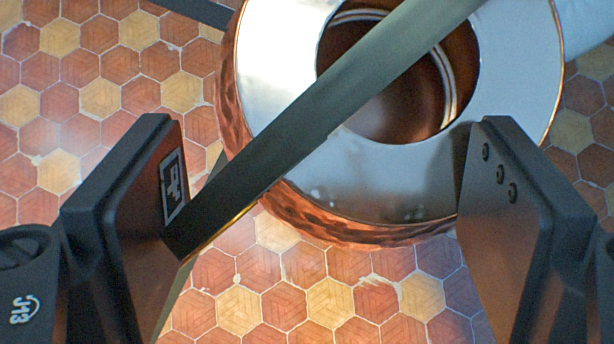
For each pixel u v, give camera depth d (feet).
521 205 0.250
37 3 1.892
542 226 0.229
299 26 0.370
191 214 0.242
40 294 0.188
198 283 1.670
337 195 0.376
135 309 0.263
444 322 1.628
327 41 0.723
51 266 0.203
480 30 0.364
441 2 0.178
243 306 1.652
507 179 0.270
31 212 1.729
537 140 0.367
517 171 0.265
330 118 0.193
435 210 0.373
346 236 0.566
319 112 0.194
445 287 1.651
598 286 0.190
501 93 0.366
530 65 0.364
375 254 1.677
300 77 0.372
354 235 0.558
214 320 1.645
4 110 1.807
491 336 1.616
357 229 0.546
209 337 1.634
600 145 1.736
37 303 0.182
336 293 1.654
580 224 0.222
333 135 0.373
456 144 0.370
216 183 0.226
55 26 1.871
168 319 1.648
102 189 0.243
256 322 1.641
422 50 0.180
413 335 1.622
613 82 1.782
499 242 0.281
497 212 0.285
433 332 1.623
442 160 0.371
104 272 0.239
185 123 1.783
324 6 0.368
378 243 0.572
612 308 0.179
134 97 1.807
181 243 0.263
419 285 1.654
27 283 0.194
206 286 1.667
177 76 1.819
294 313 1.644
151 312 0.287
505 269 0.271
